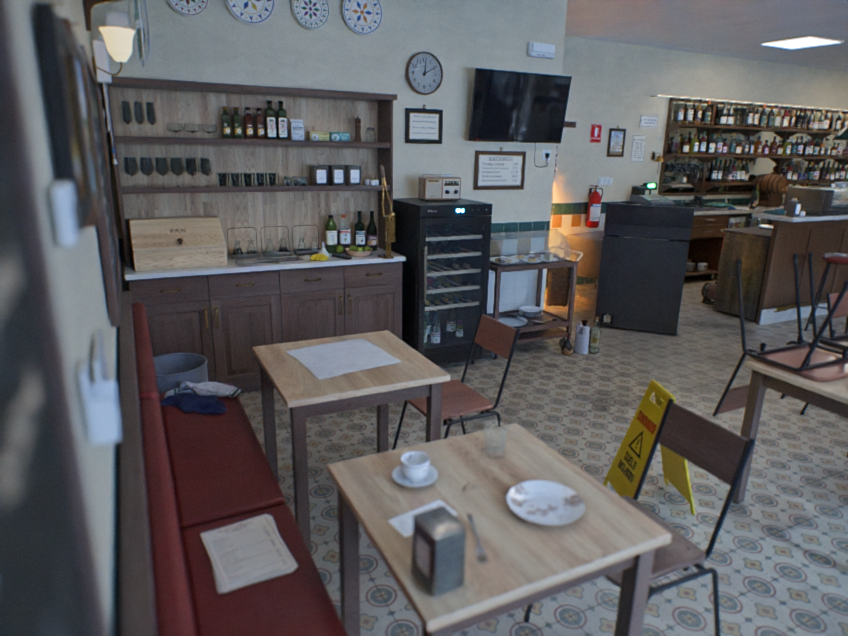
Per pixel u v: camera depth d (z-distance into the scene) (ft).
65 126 2.493
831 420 12.931
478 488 5.633
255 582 5.543
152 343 12.286
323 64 13.756
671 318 18.331
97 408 2.517
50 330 1.365
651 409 9.362
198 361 10.769
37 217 1.301
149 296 12.012
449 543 4.199
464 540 4.267
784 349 9.559
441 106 15.316
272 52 13.209
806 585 7.971
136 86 11.737
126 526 3.595
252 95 13.198
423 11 14.470
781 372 8.798
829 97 29.284
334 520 9.106
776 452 11.493
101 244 5.207
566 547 4.830
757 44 22.959
